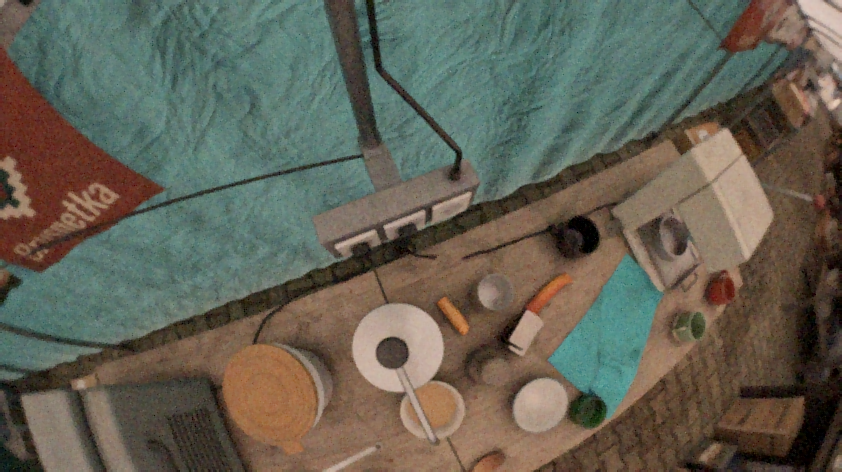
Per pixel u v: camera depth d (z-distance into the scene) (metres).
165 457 0.288
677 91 1.298
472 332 0.676
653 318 0.674
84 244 0.489
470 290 0.713
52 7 0.095
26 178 0.188
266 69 0.414
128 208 0.416
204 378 0.578
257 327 0.665
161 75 0.327
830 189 1.584
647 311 0.677
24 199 0.201
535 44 0.628
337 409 0.601
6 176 0.141
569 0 0.509
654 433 1.142
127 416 0.278
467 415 0.602
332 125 0.616
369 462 0.552
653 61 0.907
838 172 1.687
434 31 0.516
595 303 0.694
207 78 0.376
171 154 0.460
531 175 1.583
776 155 1.988
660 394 1.233
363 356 0.471
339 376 0.632
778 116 1.373
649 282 0.686
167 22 0.259
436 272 0.728
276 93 0.467
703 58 1.019
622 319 0.674
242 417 0.435
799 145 2.163
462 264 0.736
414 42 0.504
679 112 1.473
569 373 0.631
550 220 0.781
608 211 0.793
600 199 0.807
